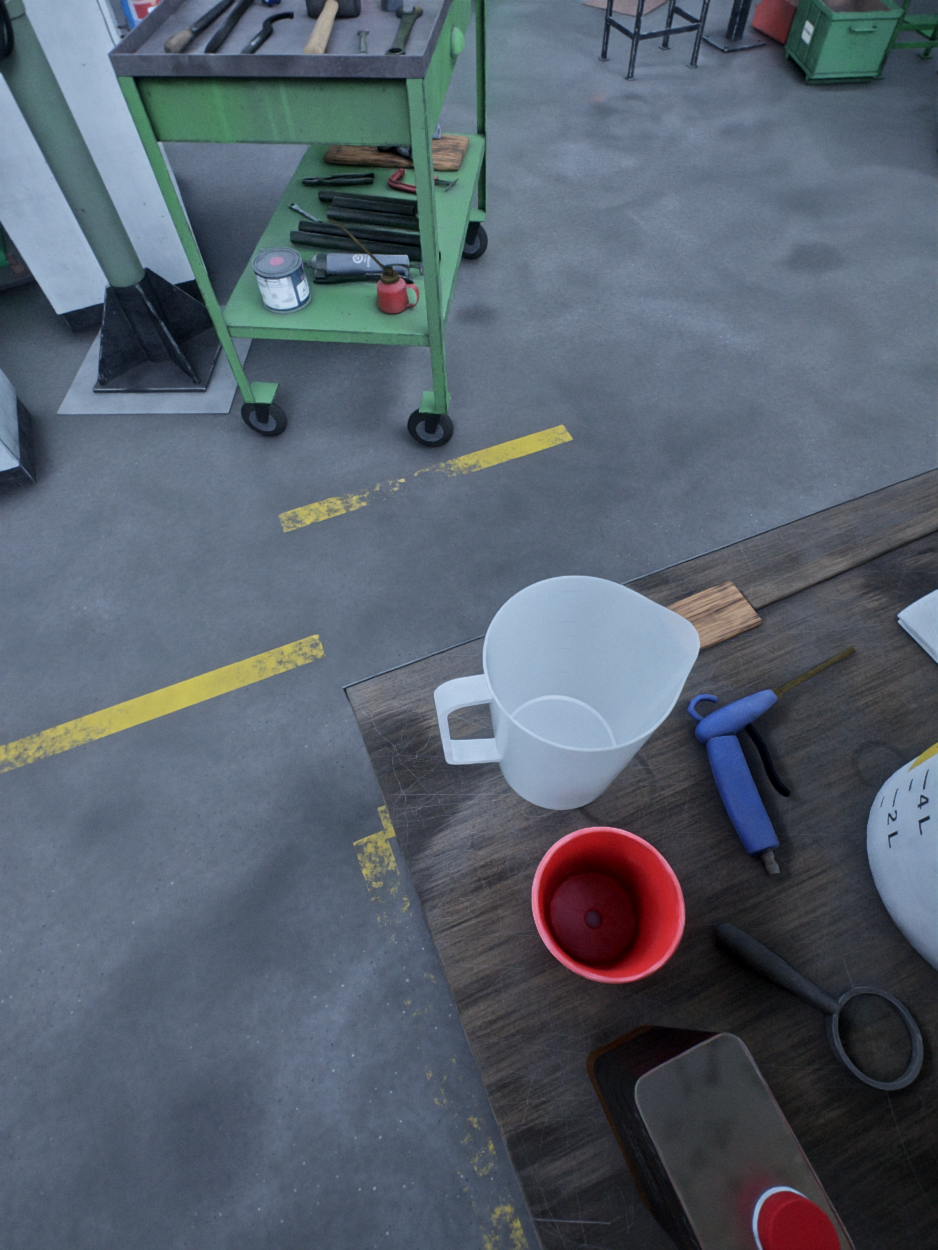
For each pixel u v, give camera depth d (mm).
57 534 1912
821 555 715
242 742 1566
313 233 1875
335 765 1531
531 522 1889
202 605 1770
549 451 2032
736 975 518
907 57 3502
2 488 1986
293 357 2297
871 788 592
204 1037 1257
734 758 586
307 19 1361
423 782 605
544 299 2434
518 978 521
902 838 510
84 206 1819
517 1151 465
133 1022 1272
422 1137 1169
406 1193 1129
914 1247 431
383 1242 1096
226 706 1615
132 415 2166
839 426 2059
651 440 2046
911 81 3344
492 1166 1146
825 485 1935
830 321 2331
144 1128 1184
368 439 2078
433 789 602
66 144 1695
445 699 460
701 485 1946
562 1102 479
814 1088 479
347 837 1446
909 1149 459
